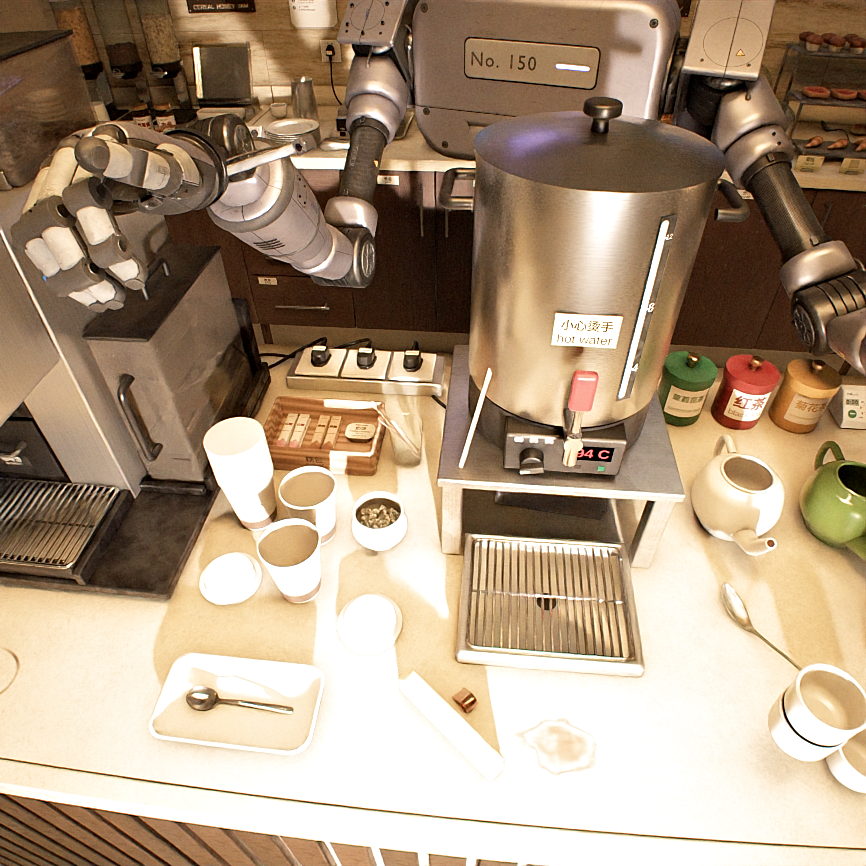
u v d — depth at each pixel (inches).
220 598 33.30
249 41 101.33
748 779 26.56
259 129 90.00
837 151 84.43
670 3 42.57
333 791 26.46
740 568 34.88
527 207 23.21
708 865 24.15
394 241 94.84
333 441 41.60
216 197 28.51
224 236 96.93
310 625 32.49
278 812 25.83
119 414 35.20
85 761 27.27
